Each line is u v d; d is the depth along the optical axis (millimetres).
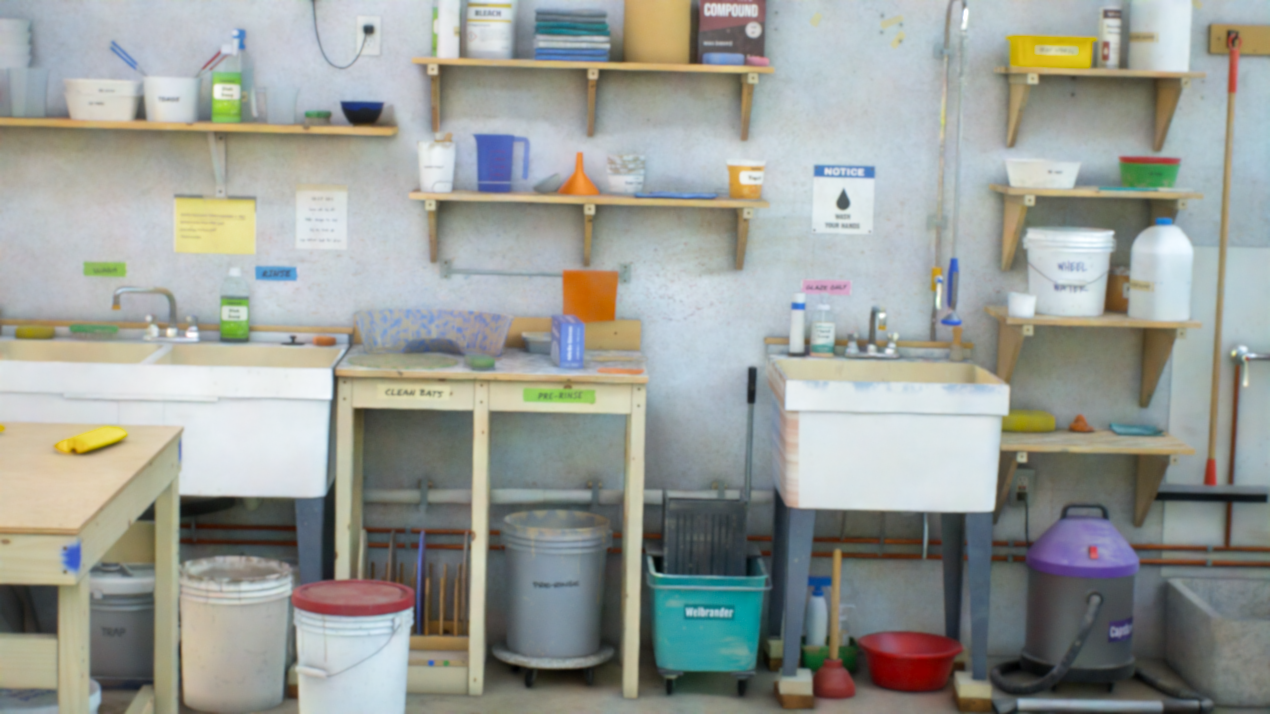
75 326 7064
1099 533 6872
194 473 6593
